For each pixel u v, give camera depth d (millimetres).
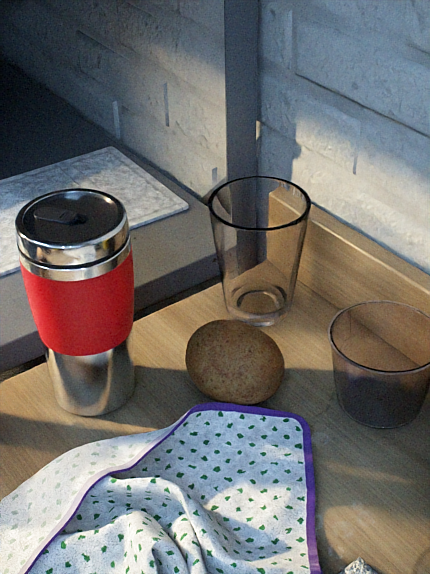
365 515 662
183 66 985
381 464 700
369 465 700
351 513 663
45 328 695
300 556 618
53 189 1042
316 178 861
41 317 689
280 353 742
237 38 820
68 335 688
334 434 726
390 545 641
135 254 940
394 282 774
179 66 992
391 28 723
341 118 805
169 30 985
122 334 710
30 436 732
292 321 844
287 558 613
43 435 733
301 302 867
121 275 676
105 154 1109
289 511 656
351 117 797
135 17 1032
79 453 677
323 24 785
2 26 1362
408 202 778
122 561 615
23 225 661
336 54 775
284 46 833
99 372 718
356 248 800
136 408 755
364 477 690
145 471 695
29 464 708
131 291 701
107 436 730
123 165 1086
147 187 1043
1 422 746
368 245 801
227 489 679
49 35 1235
